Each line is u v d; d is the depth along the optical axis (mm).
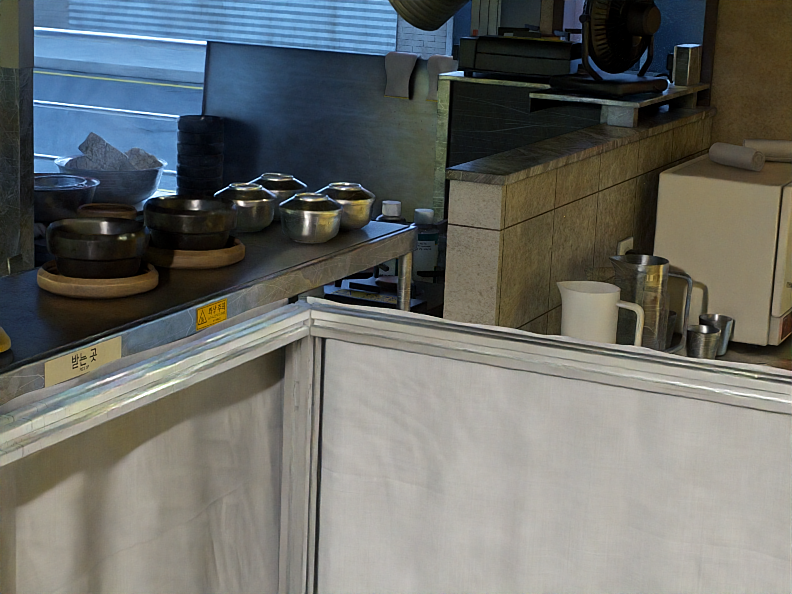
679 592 1747
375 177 5085
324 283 2691
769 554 1709
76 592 1576
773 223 3568
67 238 2337
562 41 3917
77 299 2342
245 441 1843
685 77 3986
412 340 1790
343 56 5098
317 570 1946
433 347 1774
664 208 3665
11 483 1475
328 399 1893
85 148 5153
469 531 1842
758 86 4086
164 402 1670
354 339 1814
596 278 3497
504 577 1841
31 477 1502
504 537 1833
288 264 2624
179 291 2415
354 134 5103
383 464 1887
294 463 1884
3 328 2171
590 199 3395
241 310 2465
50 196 4788
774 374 1648
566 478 1790
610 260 3353
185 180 5173
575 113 3904
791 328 3735
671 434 1720
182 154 5169
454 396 1817
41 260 4642
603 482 1769
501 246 2991
